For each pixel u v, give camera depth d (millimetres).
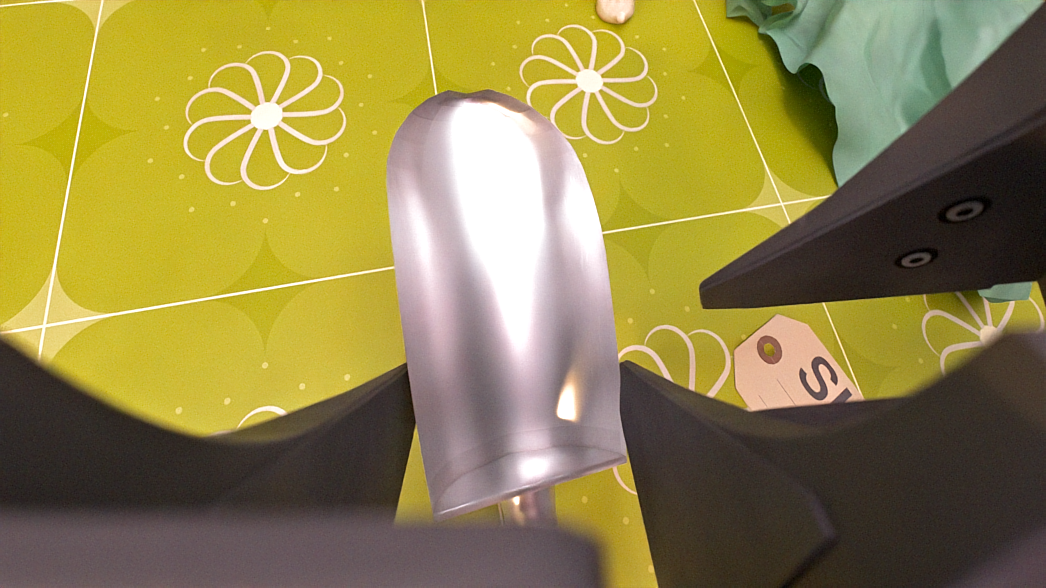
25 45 275
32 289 225
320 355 229
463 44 311
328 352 230
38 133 255
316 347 230
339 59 296
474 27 318
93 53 278
